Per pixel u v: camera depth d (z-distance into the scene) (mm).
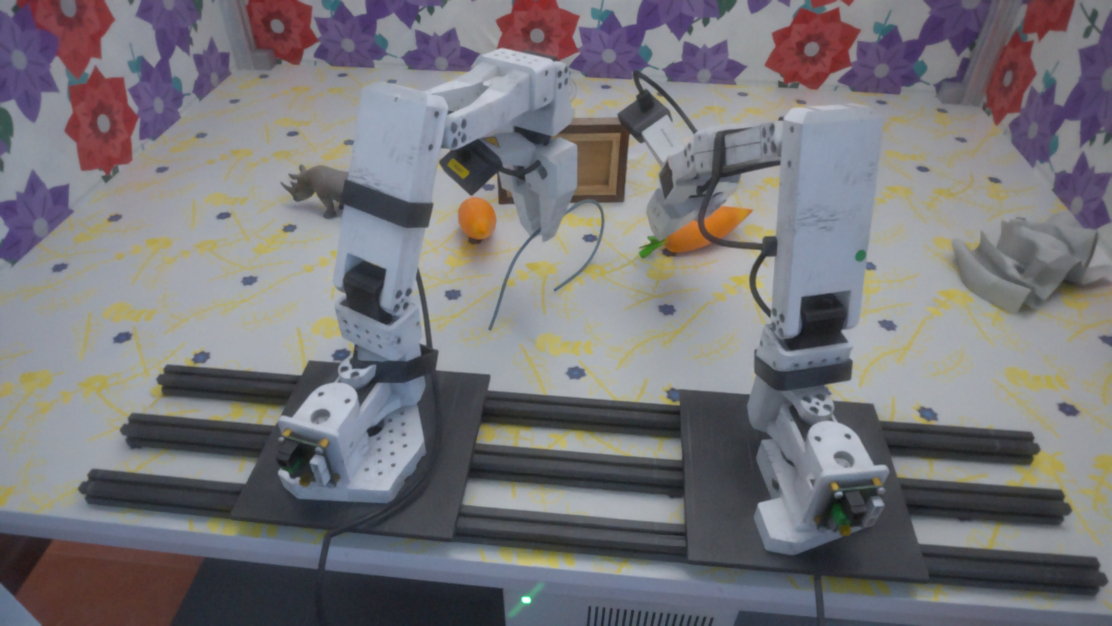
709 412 567
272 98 1086
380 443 520
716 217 764
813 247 429
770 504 483
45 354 647
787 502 477
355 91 1107
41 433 575
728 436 548
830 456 440
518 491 539
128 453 561
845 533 437
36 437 572
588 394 617
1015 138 989
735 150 485
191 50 1044
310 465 459
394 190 445
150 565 1396
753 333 680
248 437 550
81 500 527
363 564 534
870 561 466
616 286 733
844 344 465
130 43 909
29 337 665
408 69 1177
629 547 486
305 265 756
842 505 424
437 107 433
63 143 809
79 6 815
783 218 433
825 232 427
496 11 1102
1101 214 800
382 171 447
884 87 1118
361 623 1081
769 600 491
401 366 504
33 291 718
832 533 471
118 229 807
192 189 876
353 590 1122
